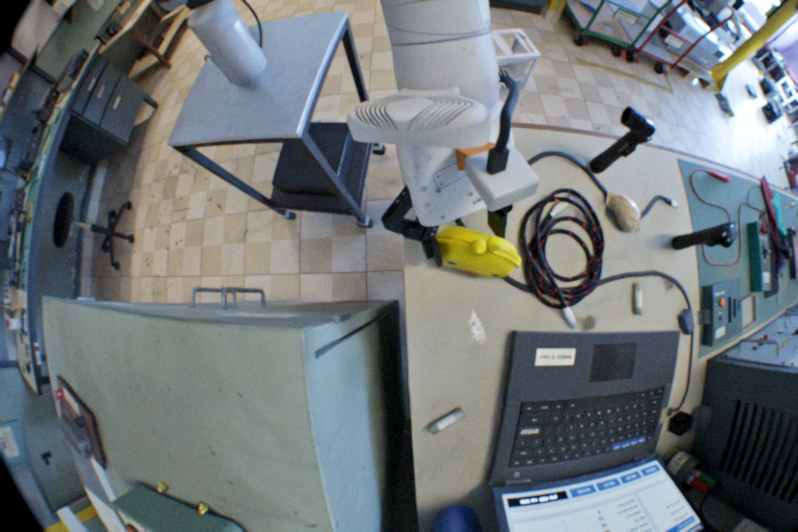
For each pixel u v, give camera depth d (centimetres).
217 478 14.8
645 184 39.2
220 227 119.7
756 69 163.6
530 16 139.2
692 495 24.2
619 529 18.7
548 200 36.8
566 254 37.5
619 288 36.9
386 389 55.4
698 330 35.7
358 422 29.2
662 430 33.3
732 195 39.4
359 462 26.7
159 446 14.9
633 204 34.8
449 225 38.0
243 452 15.4
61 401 13.0
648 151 40.1
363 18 137.2
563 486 29.0
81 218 103.0
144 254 117.8
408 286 37.0
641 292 35.4
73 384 14.9
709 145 129.7
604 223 38.2
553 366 33.5
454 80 15.0
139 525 8.1
